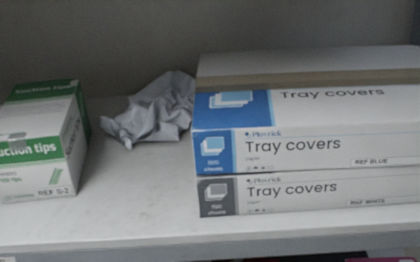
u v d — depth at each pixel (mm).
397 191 606
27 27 834
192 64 885
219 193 594
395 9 839
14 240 597
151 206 637
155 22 839
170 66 885
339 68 666
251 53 719
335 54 705
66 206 645
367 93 605
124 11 826
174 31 849
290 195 601
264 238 599
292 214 613
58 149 618
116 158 730
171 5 824
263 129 552
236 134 555
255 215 614
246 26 849
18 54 860
